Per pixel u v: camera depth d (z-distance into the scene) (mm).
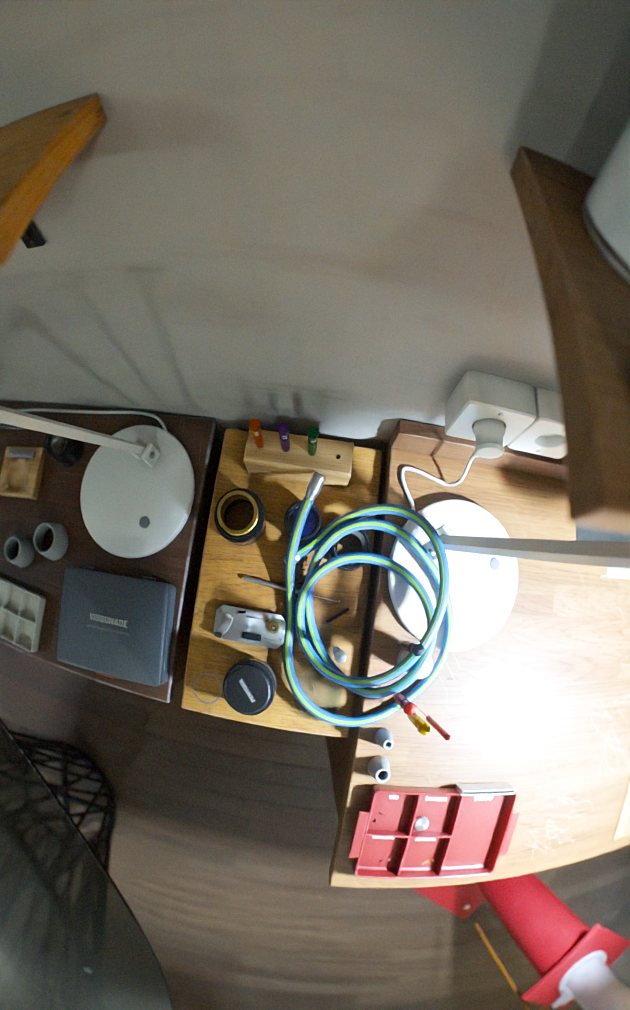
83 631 493
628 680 464
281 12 108
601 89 97
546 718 461
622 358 118
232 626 510
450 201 208
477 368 377
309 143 187
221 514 507
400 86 141
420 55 121
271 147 193
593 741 446
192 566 612
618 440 110
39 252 280
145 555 543
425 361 387
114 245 280
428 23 102
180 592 542
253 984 888
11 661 1210
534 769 443
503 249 232
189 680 504
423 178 197
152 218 253
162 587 508
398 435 512
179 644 540
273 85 151
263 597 530
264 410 558
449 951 911
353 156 192
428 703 475
